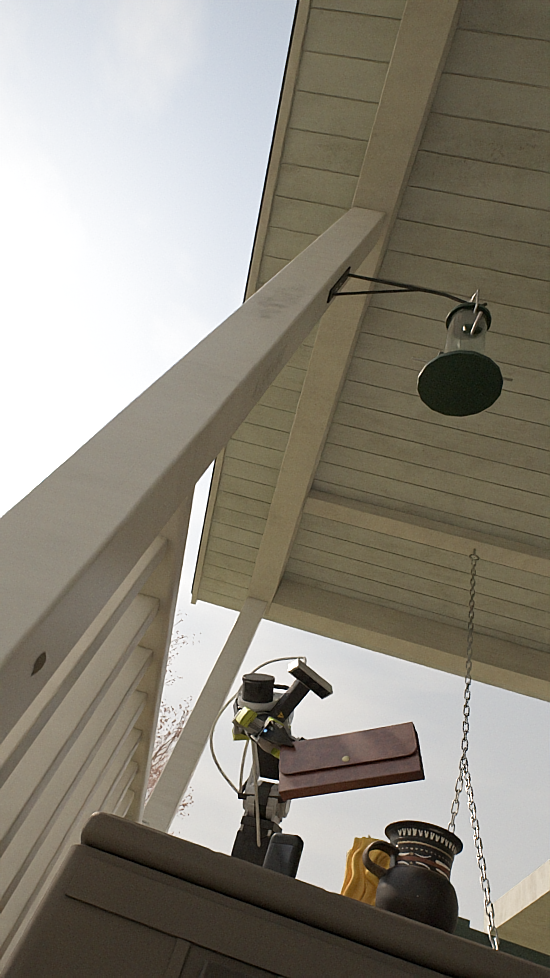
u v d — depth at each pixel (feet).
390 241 6.480
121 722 3.344
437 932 2.010
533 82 5.403
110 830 2.132
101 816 2.169
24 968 1.824
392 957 1.961
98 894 1.990
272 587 9.200
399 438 7.827
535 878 14.125
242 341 2.926
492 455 7.611
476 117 5.659
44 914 1.943
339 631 9.373
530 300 6.452
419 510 8.383
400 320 6.938
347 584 9.556
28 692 1.530
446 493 8.110
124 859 2.094
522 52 5.305
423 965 1.964
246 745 4.034
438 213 6.205
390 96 5.257
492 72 5.438
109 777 3.517
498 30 5.263
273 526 8.483
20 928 2.893
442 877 2.399
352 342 6.639
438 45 4.972
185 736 7.462
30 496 1.813
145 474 1.972
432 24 4.905
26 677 1.485
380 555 9.035
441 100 5.654
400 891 2.345
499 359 6.898
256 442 8.446
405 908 2.300
